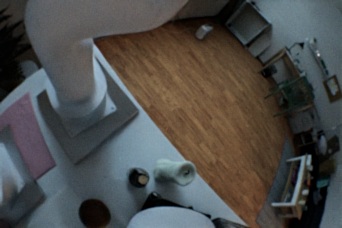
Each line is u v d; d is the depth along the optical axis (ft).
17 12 0.830
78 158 0.814
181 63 5.016
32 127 0.730
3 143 0.494
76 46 0.395
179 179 0.742
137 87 3.985
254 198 4.313
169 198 1.013
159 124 3.873
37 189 0.564
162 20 0.421
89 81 0.633
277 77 8.146
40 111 0.803
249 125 5.450
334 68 4.137
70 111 0.686
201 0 4.736
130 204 0.882
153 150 1.112
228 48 7.005
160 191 1.010
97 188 0.830
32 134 0.714
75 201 0.713
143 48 4.576
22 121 0.688
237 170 4.410
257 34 7.124
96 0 0.257
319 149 5.841
